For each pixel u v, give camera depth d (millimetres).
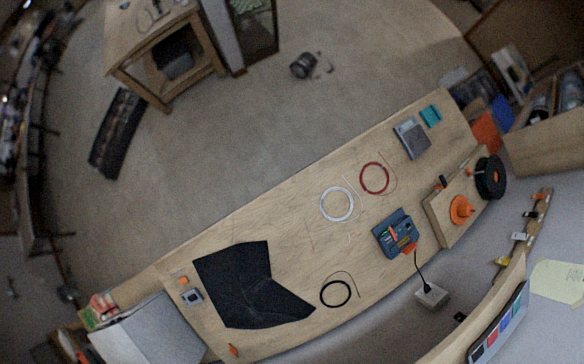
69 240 1502
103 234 1529
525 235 314
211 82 1680
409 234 622
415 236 631
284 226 679
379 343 456
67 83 1740
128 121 1488
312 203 687
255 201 686
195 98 1664
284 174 1602
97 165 1448
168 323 613
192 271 659
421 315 455
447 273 536
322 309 650
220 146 1620
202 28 1032
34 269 895
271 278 661
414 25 1801
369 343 481
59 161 1603
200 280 656
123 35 801
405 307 540
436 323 383
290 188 691
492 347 154
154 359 411
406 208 686
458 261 542
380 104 1668
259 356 624
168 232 1548
